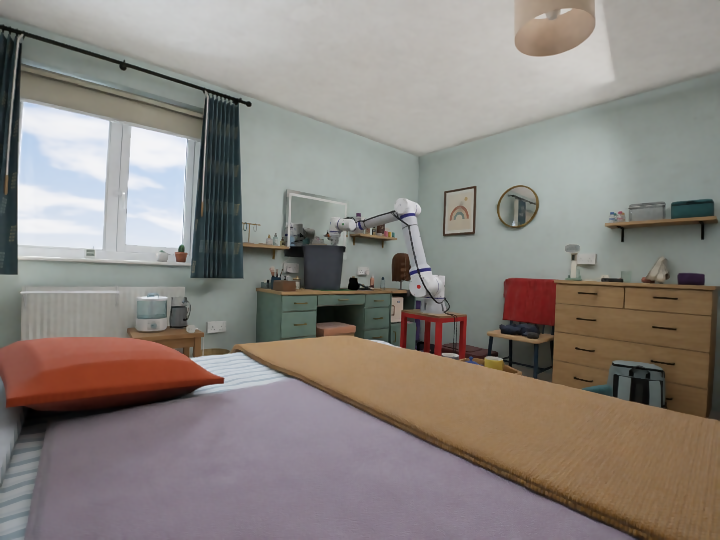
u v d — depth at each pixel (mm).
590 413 726
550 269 2999
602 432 633
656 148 2427
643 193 2487
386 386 874
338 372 981
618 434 624
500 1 1728
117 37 2089
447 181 3882
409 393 828
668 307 2028
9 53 1824
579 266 2819
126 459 522
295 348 1295
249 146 2867
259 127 2917
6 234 1832
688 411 1932
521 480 494
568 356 2462
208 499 443
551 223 3002
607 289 2286
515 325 2996
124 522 389
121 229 2459
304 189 3211
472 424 665
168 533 376
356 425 687
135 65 2325
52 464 493
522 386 896
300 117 3165
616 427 657
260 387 882
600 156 2713
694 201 2147
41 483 444
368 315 3106
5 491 438
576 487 461
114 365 688
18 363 646
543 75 2369
